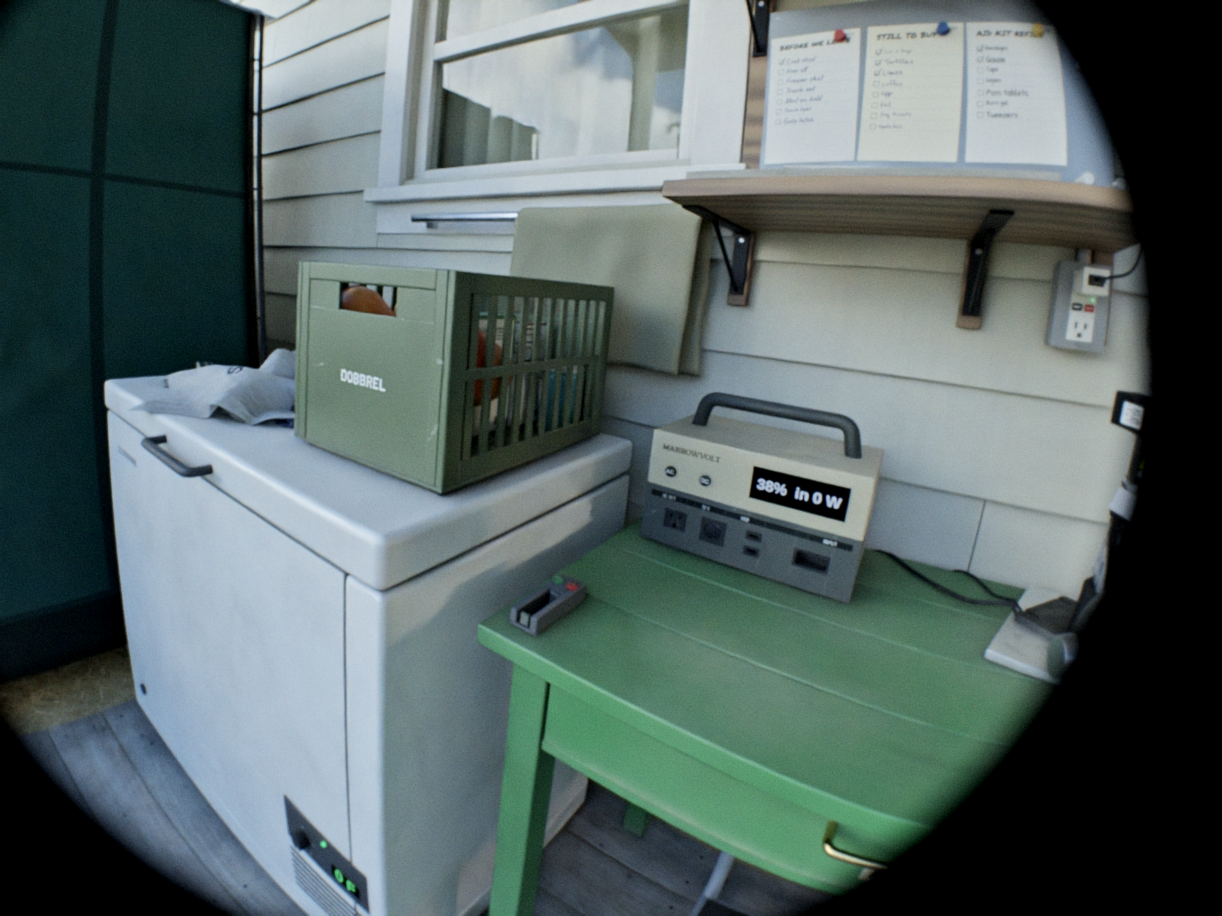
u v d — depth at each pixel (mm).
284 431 853
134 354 1336
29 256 1123
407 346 648
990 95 684
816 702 471
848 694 481
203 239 1447
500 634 558
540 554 768
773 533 696
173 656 961
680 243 918
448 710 650
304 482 654
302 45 1726
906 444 804
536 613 567
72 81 1139
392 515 584
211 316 1488
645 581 687
